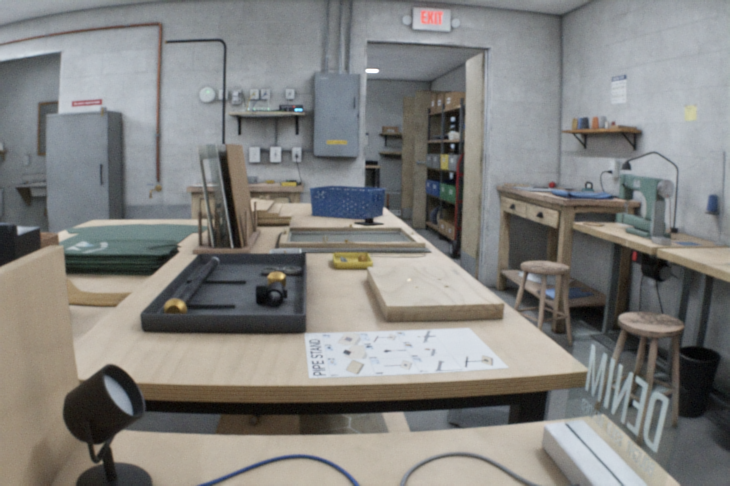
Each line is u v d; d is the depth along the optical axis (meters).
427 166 8.029
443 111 7.115
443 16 4.375
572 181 4.492
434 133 8.168
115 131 4.136
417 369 0.702
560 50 4.568
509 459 0.552
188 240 2.127
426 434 0.611
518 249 4.810
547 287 4.091
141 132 4.316
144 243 1.717
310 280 1.178
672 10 2.908
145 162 4.359
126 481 0.457
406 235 1.715
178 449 0.554
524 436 0.600
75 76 4.169
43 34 4.064
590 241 4.189
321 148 4.371
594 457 0.492
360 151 4.534
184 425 2.260
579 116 4.320
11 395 0.396
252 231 1.724
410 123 9.196
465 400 0.724
